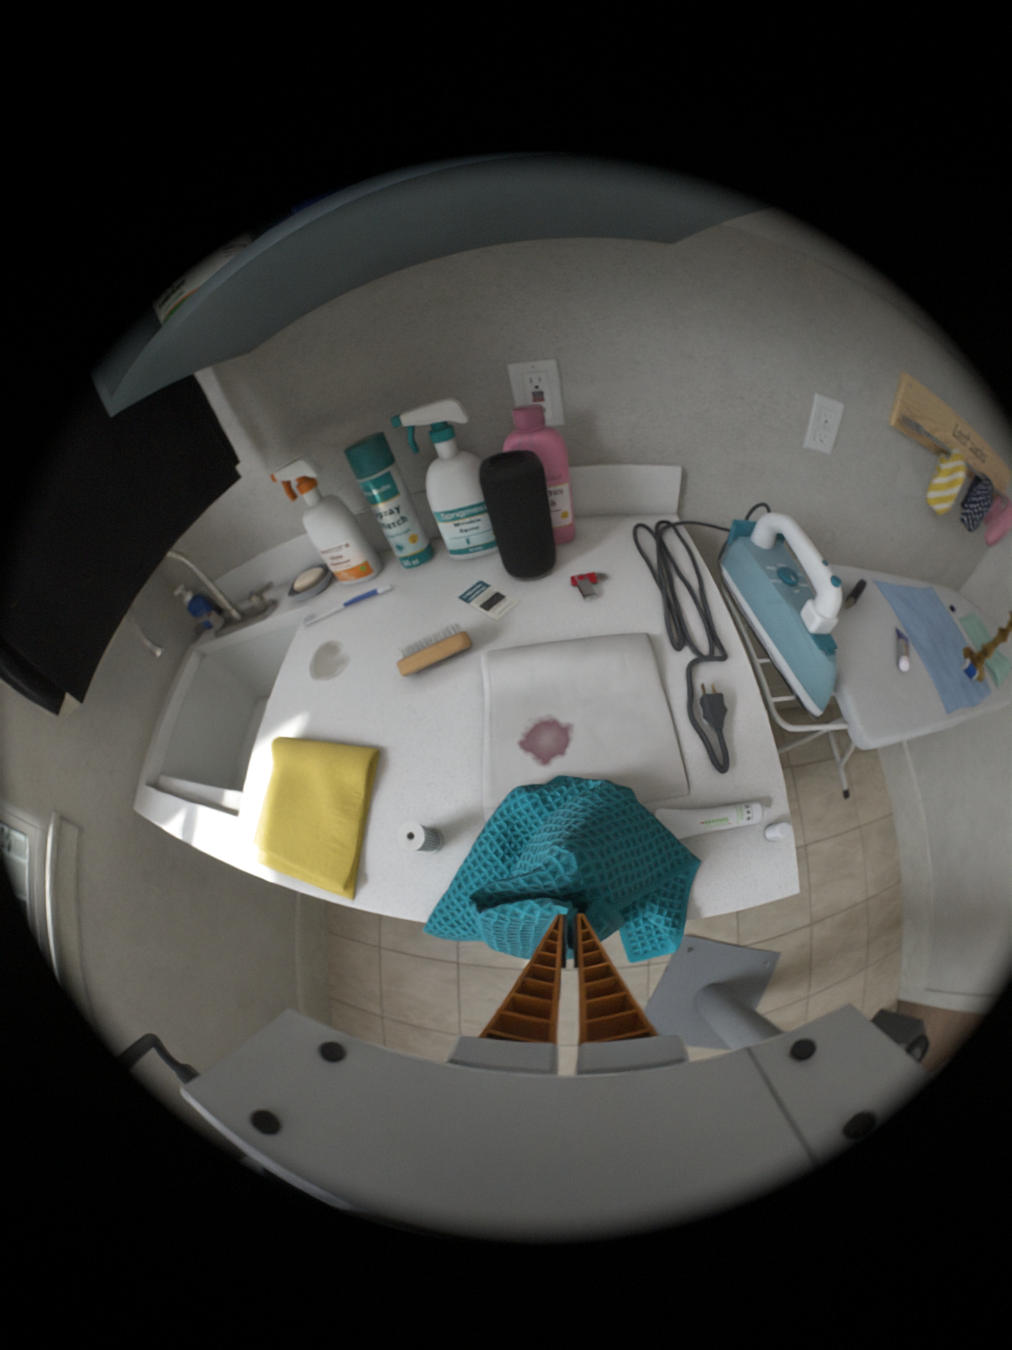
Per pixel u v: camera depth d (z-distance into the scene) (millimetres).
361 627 473
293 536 525
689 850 247
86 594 111
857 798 944
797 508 456
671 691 346
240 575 563
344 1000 840
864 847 836
